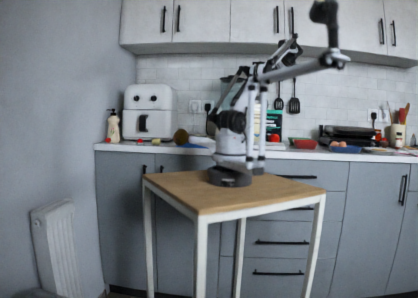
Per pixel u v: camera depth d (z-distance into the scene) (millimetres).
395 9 1474
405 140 1852
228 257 1483
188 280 1525
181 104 2034
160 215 1504
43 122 1069
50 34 1048
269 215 1434
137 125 1637
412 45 1484
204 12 1635
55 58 1108
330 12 641
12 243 871
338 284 1424
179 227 1498
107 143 1532
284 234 1434
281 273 1416
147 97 1618
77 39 1260
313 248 1009
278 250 1446
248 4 1598
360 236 1384
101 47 1511
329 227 1402
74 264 1114
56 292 970
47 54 1049
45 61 1043
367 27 1518
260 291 1481
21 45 885
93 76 1457
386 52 1517
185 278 1526
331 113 1911
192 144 1561
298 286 1453
